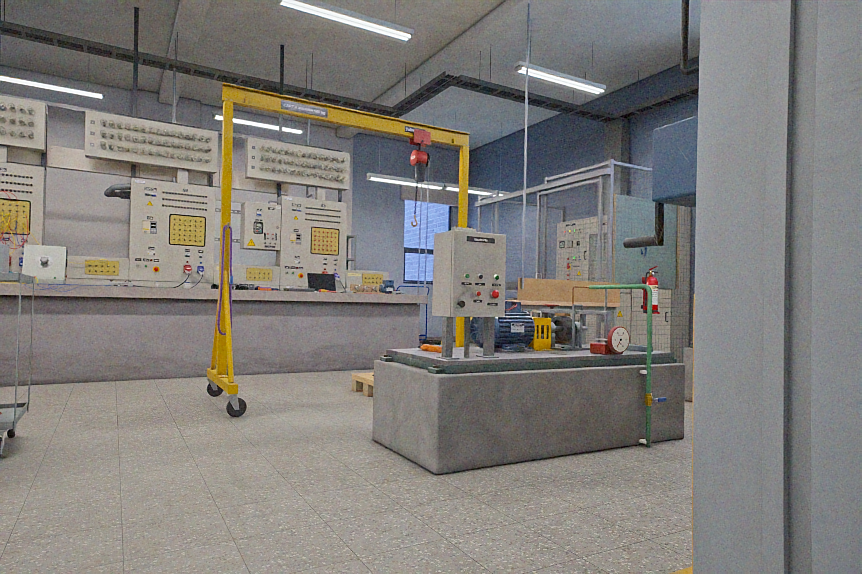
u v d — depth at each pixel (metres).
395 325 6.468
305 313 5.947
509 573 1.604
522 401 2.718
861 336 0.660
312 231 6.709
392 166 10.470
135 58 5.984
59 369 4.888
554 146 8.999
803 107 0.763
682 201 1.366
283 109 4.220
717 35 0.874
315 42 6.659
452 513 2.045
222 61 7.265
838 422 0.677
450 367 2.553
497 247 2.700
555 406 2.822
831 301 0.686
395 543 1.783
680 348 6.731
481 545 1.782
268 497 2.173
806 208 0.755
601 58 6.925
